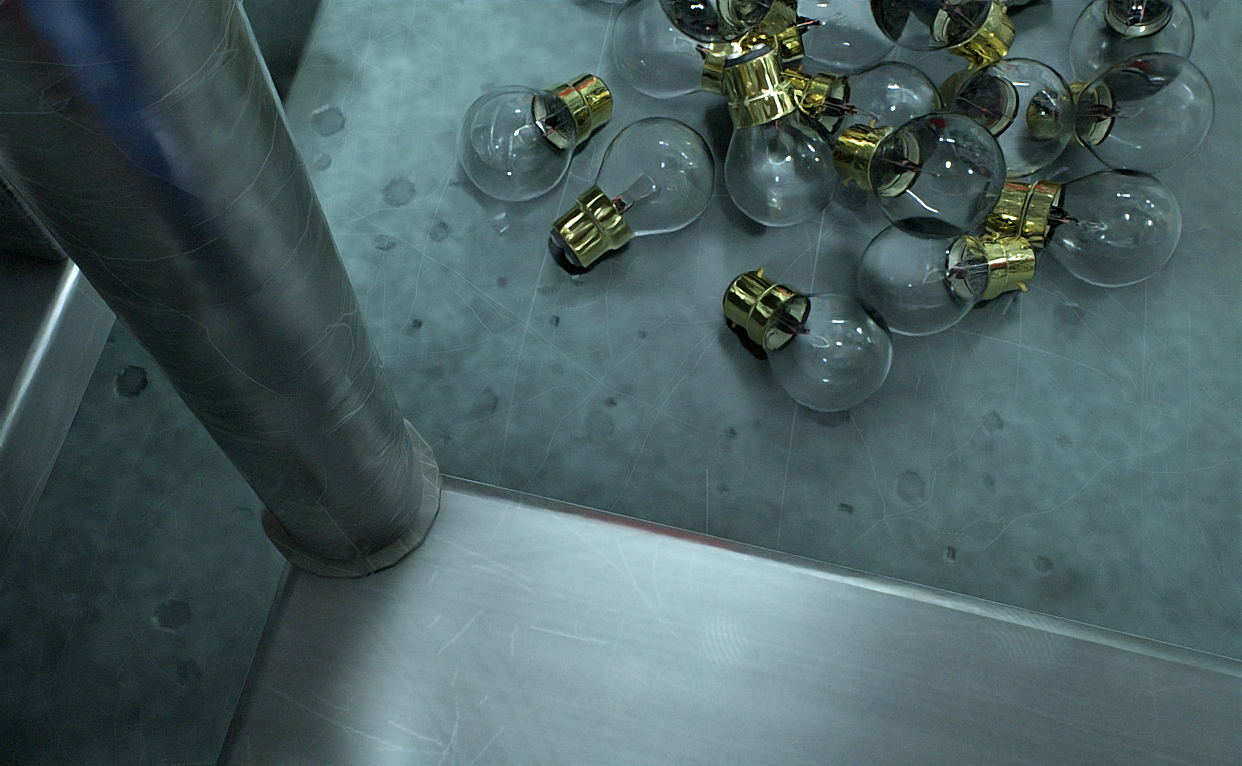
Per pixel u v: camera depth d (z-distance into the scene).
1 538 0.384
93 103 0.162
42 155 0.171
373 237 0.565
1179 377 0.543
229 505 0.523
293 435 0.265
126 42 0.156
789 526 0.521
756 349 0.547
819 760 0.333
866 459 0.531
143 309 0.212
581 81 0.566
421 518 0.352
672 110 0.587
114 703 0.496
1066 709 0.338
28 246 0.384
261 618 0.507
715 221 0.568
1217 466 0.530
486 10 0.605
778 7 0.546
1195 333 0.550
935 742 0.335
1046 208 0.539
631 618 0.345
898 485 0.527
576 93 0.558
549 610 0.346
